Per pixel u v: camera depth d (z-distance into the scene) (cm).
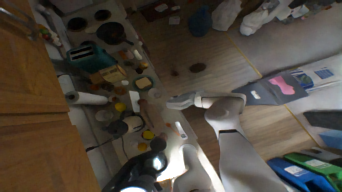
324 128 139.4
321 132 138.9
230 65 164.3
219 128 22.5
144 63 71.7
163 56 176.6
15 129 16.8
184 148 61.6
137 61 77.9
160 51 178.6
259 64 160.7
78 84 70.7
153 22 189.4
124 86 75.5
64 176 17.9
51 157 17.8
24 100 18.5
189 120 155.7
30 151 15.8
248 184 12.6
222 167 17.0
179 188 35.5
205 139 149.5
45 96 22.1
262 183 12.3
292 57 158.3
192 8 187.4
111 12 87.5
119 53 78.7
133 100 66.1
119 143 69.1
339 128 115.2
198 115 155.8
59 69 65.2
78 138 23.6
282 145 140.2
